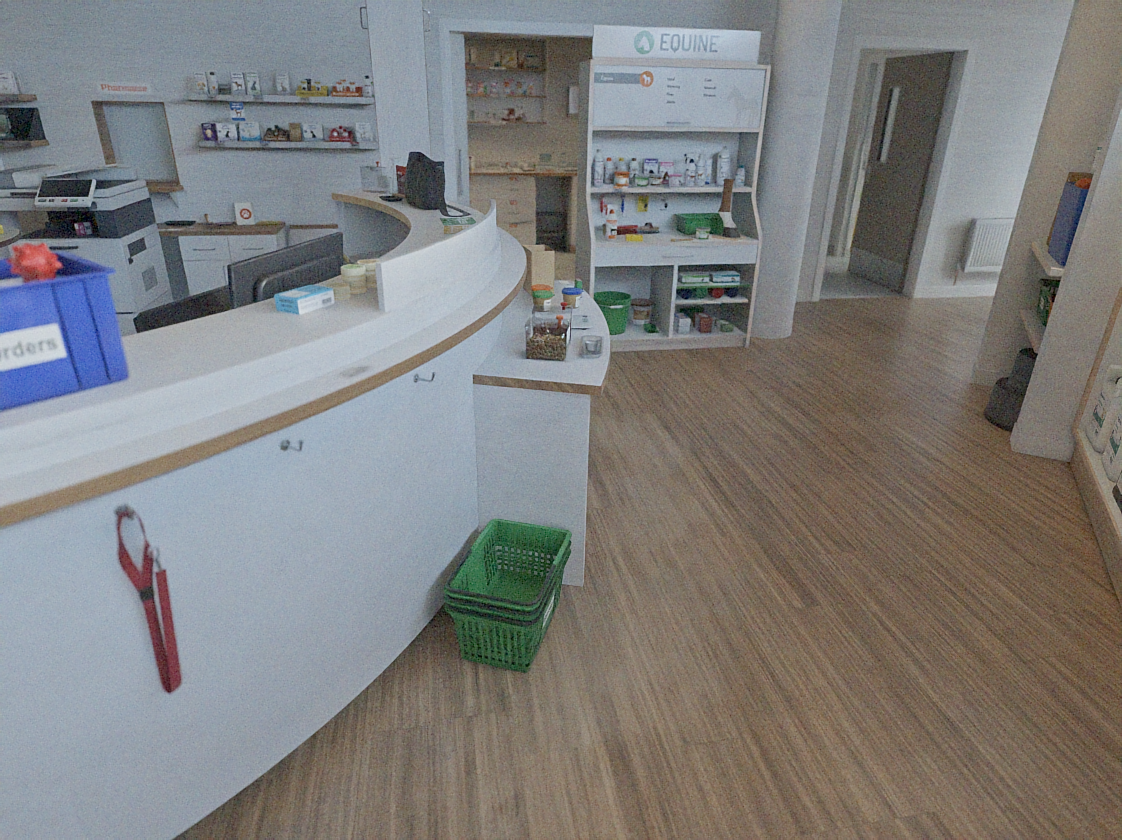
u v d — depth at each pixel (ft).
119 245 13.286
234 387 4.440
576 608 7.812
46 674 4.018
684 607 7.860
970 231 20.407
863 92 24.657
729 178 15.291
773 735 6.274
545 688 6.733
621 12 16.583
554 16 16.365
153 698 4.551
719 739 6.224
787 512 9.752
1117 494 8.819
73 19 14.778
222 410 4.410
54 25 14.761
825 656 7.193
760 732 6.301
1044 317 12.541
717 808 5.610
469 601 6.613
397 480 6.102
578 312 9.575
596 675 6.898
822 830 5.454
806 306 20.006
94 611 4.113
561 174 25.113
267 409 4.439
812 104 15.025
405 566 6.475
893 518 9.656
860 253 23.491
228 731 5.084
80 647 4.113
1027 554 8.922
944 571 8.561
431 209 11.051
